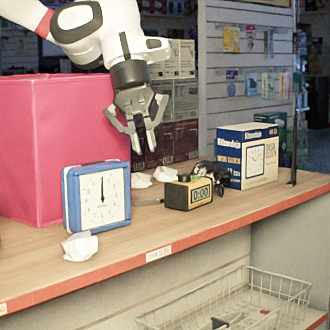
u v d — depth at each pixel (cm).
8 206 109.3
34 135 100.7
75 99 107.1
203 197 117.5
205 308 155.2
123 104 104.5
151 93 104.4
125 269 88.8
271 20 403.6
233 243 161.0
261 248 165.1
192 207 115.1
